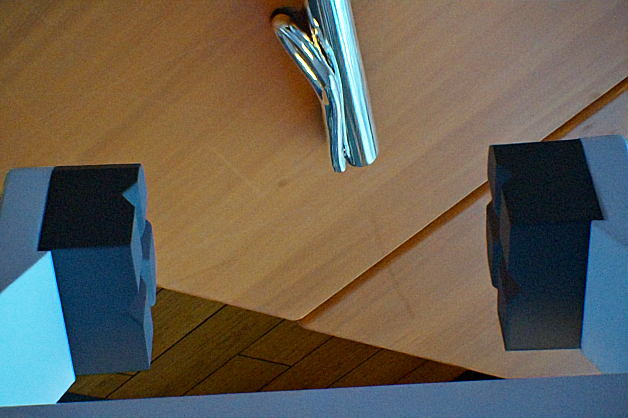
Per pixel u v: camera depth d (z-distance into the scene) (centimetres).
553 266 15.7
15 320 15.1
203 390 206.9
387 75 26.6
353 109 25.8
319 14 23.5
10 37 22.6
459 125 28.8
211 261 29.8
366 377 221.1
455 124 28.7
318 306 33.3
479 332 36.8
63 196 16.1
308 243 30.5
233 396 12.4
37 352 15.6
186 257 29.4
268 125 26.7
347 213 30.1
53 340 15.8
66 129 24.8
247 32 24.3
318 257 31.1
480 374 228.9
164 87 24.8
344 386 221.2
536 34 27.1
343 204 29.7
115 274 15.6
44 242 15.5
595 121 30.3
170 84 24.8
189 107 25.5
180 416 12.2
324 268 31.6
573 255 15.6
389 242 31.6
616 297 15.4
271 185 28.3
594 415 11.9
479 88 27.9
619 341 15.6
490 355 38.2
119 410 12.3
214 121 26.0
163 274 29.6
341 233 30.6
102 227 15.7
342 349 210.8
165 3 23.1
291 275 31.4
